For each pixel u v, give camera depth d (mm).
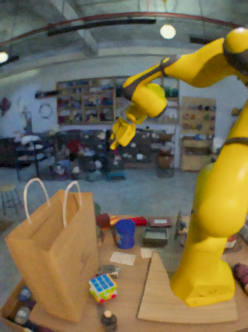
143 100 574
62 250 306
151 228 748
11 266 1380
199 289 368
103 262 584
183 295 391
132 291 454
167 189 3418
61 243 304
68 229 338
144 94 562
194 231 386
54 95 4519
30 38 2898
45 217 417
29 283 309
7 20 1906
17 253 281
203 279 367
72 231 358
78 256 380
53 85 4557
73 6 2024
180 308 364
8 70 4534
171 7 2079
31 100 4744
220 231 253
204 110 4260
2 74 4288
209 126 4355
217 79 399
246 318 271
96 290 401
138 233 761
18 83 4632
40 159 3739
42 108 4777
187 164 4341
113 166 3675
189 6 1953
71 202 509
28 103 4779
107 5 2103
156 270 525
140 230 783
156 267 539
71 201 507
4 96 4795
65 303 308
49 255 255
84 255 422
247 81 288
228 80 3951
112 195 3202
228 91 4039
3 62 1587
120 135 678
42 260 277
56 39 3249
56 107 4527
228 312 308
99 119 4502
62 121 4645
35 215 382
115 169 3709
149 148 4303
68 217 536
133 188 3508
